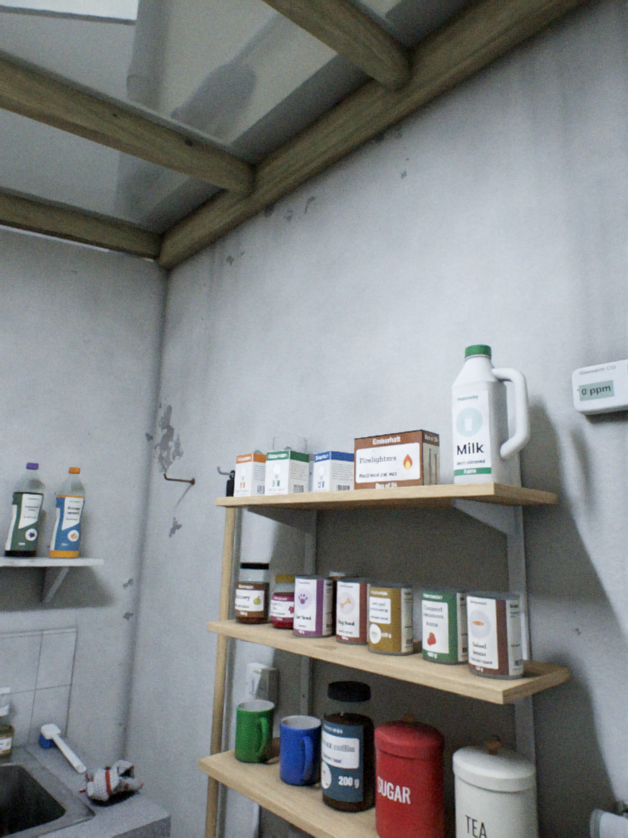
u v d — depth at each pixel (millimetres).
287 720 1066
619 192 905
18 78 1204
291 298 1498
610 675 796
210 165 1550
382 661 825
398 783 818
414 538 1079
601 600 822
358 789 904
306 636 1001
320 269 1429
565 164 983
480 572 968
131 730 1715
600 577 828
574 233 949
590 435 873
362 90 1365
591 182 942
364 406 1235
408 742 827
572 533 868
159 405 1948
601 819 709
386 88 1302
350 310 1321
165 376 1952
